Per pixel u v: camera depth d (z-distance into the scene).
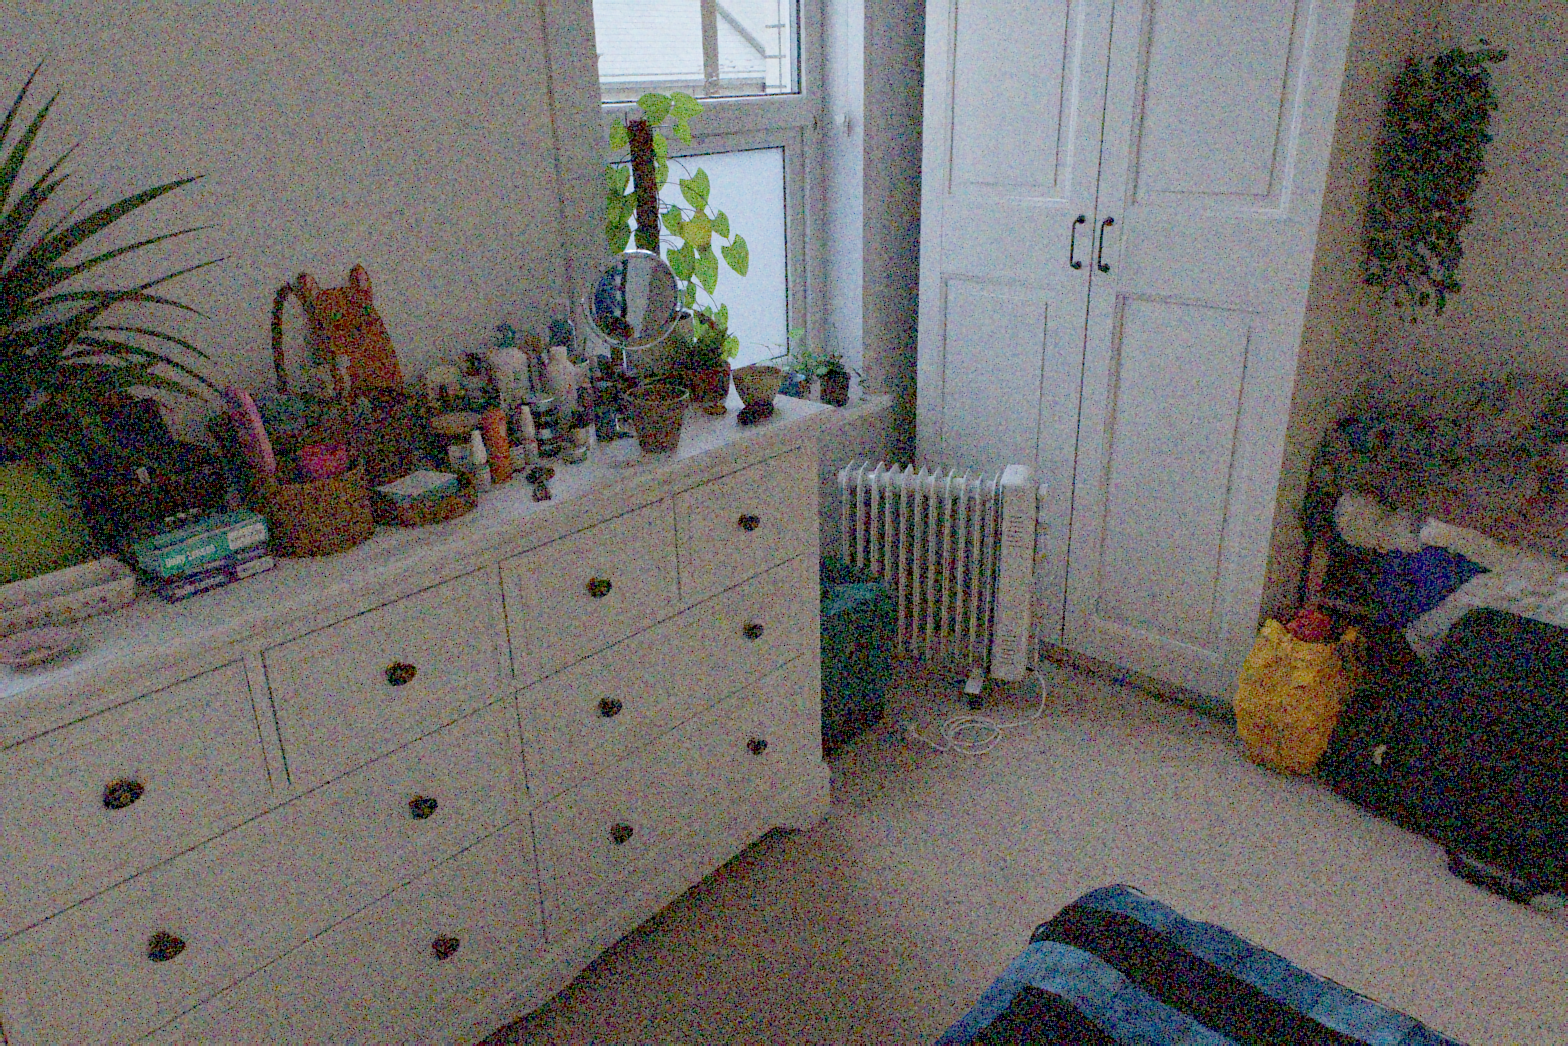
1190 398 2.673
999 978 1.360
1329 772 2.647
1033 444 2.994
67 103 1.655
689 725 2.145
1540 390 2.462
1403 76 2.556
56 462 1.498
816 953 2.169
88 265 1.458
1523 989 2.063
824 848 2.457
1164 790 2.625
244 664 1.455
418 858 1.735
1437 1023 1.994
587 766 1.965
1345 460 2.695
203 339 1.865
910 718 2.935
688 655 2.096
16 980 1.340
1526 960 2.127
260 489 1.543
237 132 1.832
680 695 2.103
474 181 2.167
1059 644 3.123
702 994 2.082
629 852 2.101
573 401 2.019
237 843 1.505
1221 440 2.653
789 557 2.259
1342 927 2.209
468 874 1.818
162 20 1.720
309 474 1.587
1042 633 3.150
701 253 2.396
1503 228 2.677
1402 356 2.893
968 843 2.461
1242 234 2.481
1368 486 2.648
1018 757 2.760
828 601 2.742
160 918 1.451
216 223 1.839
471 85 2.117
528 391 2.086
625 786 2.050
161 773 1.407
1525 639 2.309
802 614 2.333
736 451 2.030
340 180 1.973
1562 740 2.209
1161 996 1.307
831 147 3.057
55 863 1.340
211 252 1.844
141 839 1.408
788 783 2.443
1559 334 2.667
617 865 2.084
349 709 1.582
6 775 1.278
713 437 2.042
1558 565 2.423
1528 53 2.555
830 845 2.466
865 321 3.173
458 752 1.744
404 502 1.685
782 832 2.511
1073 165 2.688
